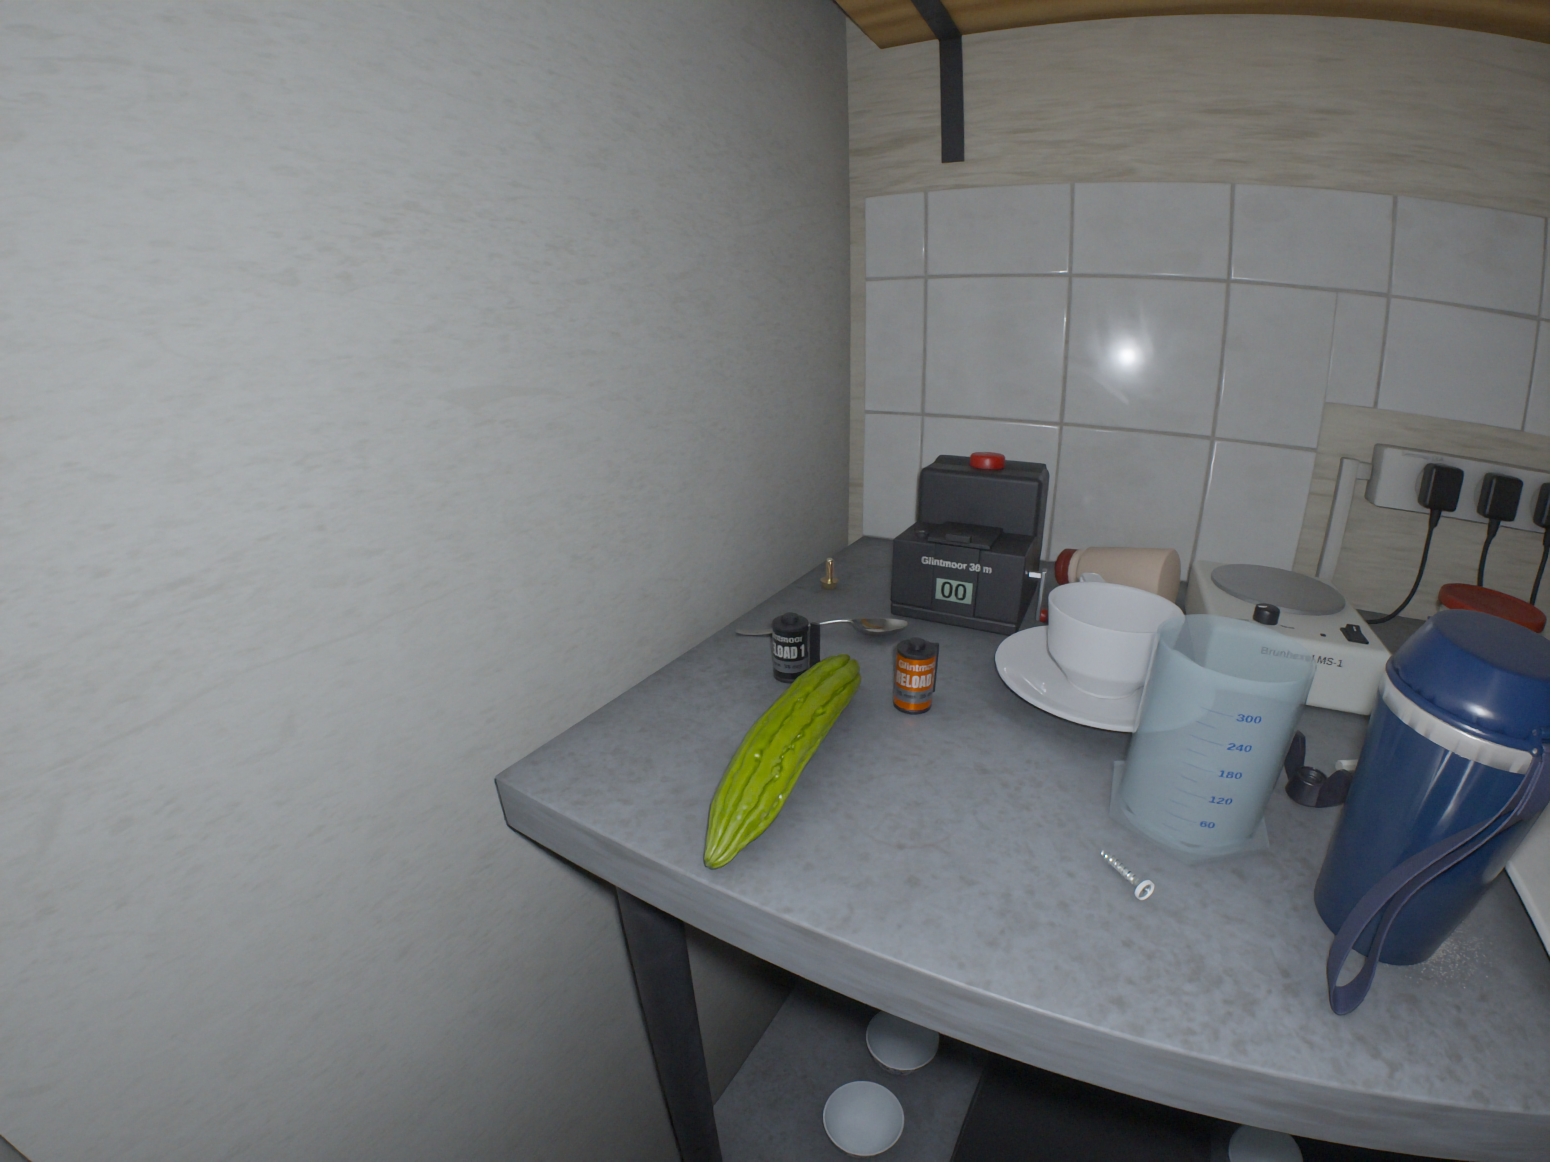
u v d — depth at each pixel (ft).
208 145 0.574
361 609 0.904
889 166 2.044
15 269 0.426
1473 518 1.339
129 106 0.477
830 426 2.292
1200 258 1.640
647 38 1.173
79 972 0.531
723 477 1.740
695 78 1.334
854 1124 1.868
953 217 1.983
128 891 0.604
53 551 0.520
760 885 0.861
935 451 2.287
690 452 1.593
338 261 0.771
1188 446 1.834
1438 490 1.338
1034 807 0.989
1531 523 1.238
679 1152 2.153
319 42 0.646
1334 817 0.860
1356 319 1.451
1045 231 1.852
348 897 0.914
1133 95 1.579
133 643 0.614
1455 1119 0.385
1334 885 0.660
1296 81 1.319
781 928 0.815
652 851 0.928
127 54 0.451
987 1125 1.818
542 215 1.066
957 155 1.907
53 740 0.528
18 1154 0.460
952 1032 0.717
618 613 1.449
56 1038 0.486
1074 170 1.753
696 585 1.708
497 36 0.881
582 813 1.010
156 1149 0.575
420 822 1.039
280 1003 0.797
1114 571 1.718
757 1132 1.872
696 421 1.593
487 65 0.883
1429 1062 0.442
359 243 0.791
